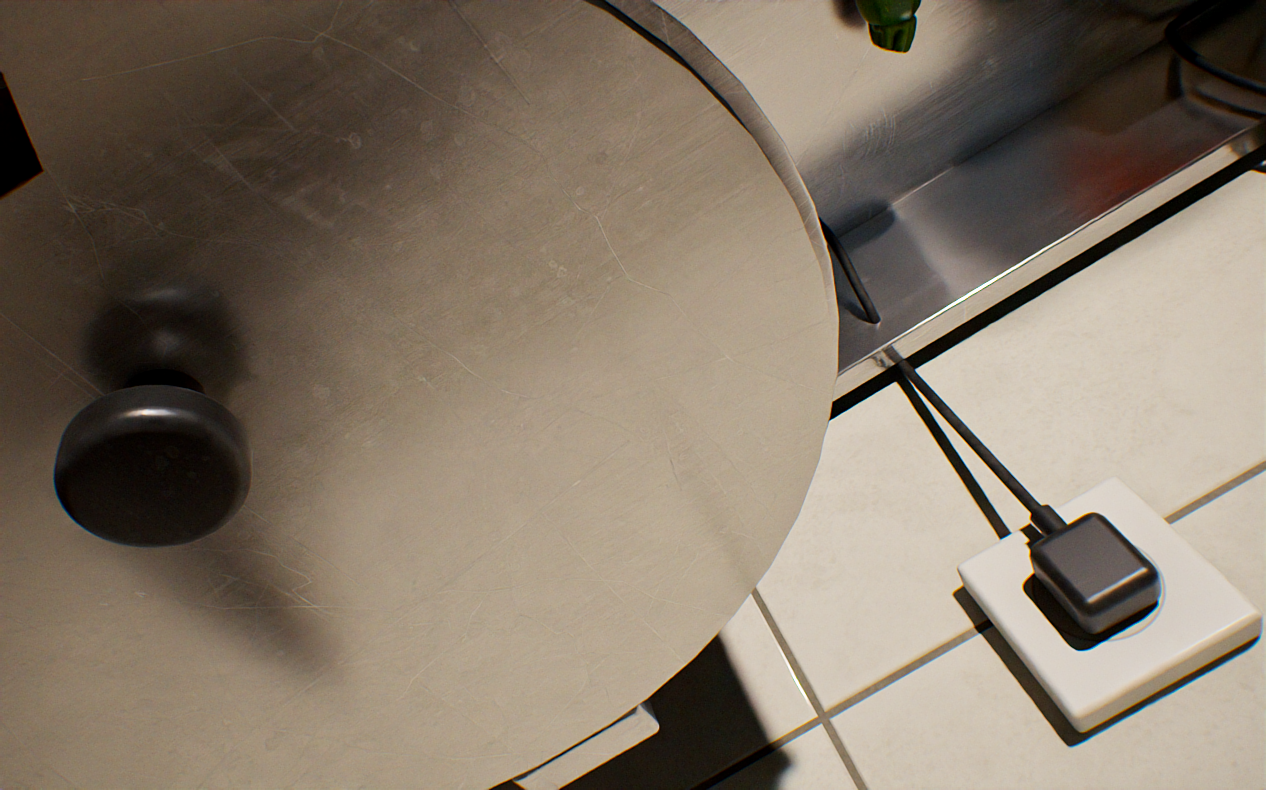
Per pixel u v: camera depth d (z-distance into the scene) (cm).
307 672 30.4
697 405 28.6
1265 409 44.2
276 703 30.8
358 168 21.2
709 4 48.7
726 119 23.3
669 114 22.7
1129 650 38.3
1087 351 50.4
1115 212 51.9
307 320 23.1
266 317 22.7
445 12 19.8
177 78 19.1
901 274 55.7
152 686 28.7
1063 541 39.9
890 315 54.0
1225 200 52.7
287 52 19.4
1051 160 56.2
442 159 21.7
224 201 20.8
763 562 34.1
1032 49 56.2
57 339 21.5
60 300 21.0
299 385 24.1
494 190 22.5
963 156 59.3
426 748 34.7
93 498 20.4
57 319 21.2
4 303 20.7
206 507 21.5
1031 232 53.3
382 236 22.4
